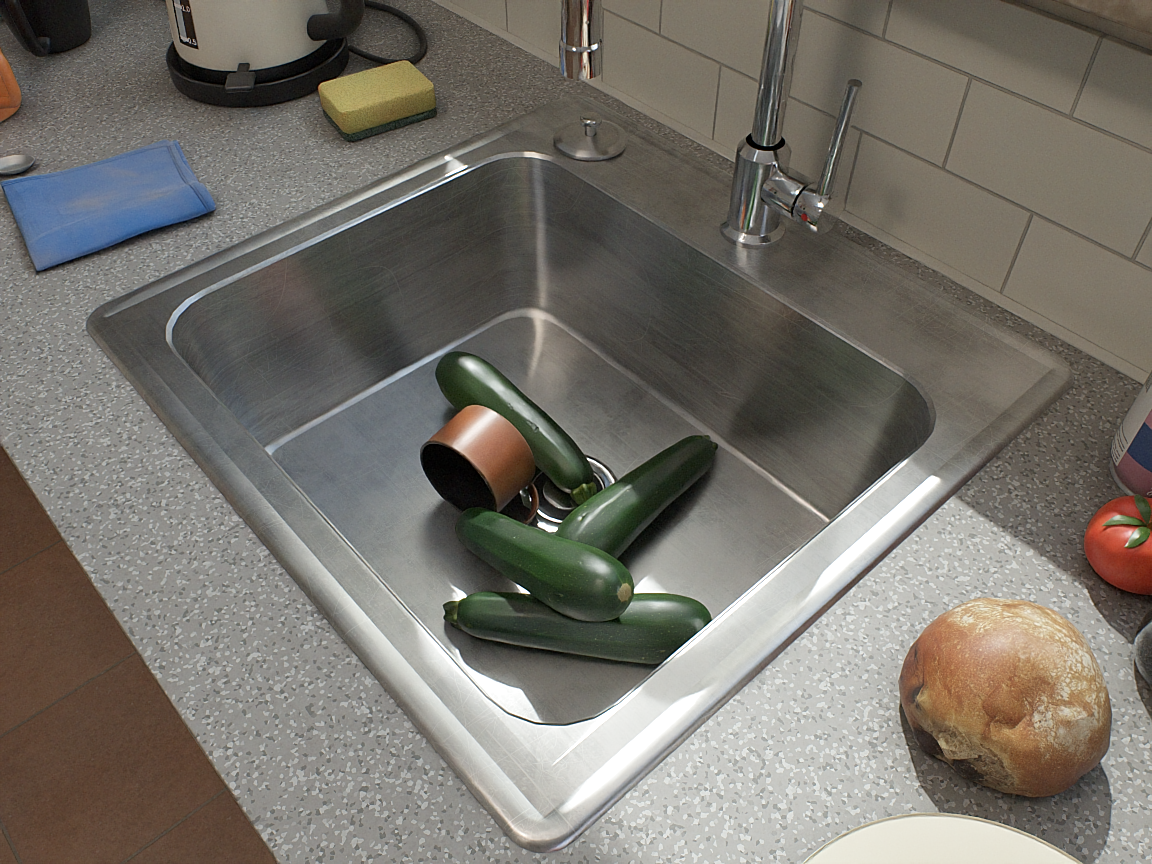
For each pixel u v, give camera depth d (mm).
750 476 851
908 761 498
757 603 560
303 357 854
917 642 512
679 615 696
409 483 847
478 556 756
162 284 759
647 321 886
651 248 837
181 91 969
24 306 748
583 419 898
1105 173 644
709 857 466
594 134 893
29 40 980
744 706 519
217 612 560
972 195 729
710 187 850
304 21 941
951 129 715
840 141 689
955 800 484
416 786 490
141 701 1511
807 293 751
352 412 906
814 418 779
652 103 943
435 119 936
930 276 769
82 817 1387
